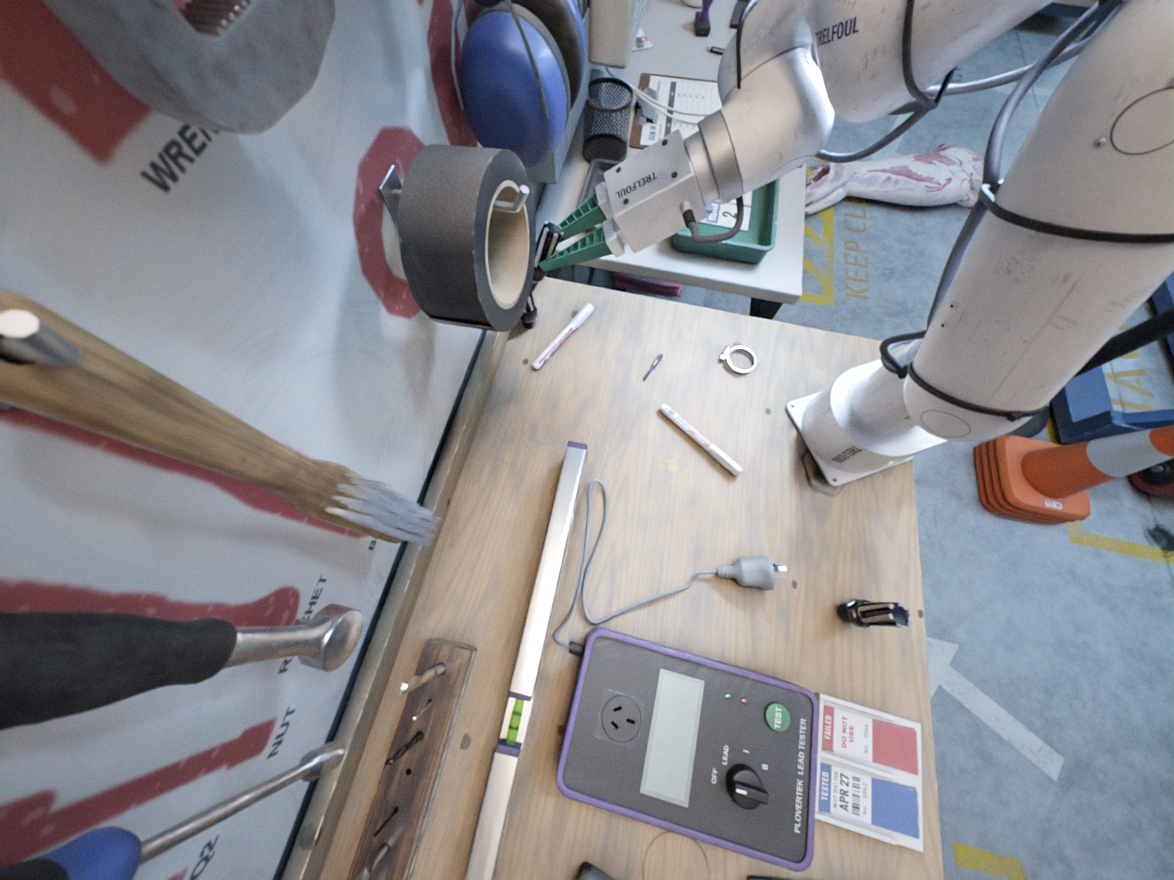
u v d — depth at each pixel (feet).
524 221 1.032
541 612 1.451
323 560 0.925
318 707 1.031
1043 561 4.610
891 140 1.116
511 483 1.805
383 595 1.510
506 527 1.735
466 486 1.797
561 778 1.263
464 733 1.468
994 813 3.777
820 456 1.843
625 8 1.824
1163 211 0.592
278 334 0.681
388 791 1.310
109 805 0.573
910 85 0.918
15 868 0.401
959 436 1.059
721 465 1.851
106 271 0.448
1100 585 4.525
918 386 1.047
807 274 6.067
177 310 0.524
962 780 3.864
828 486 1.822
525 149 1.061
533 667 1.388
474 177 0.783
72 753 0.515
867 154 1.195
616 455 1.861
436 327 1.216
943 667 4.206
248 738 0.812
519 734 1.382
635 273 2.242
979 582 4.516
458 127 1.099
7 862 0.474
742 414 1.946
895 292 5.970
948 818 3.758
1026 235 0.706
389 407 1.058
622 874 1.336
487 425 1.904
